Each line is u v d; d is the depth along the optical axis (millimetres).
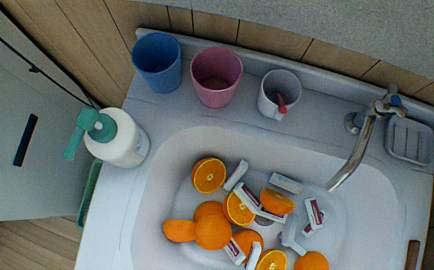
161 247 460
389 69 347
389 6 242
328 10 283
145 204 418
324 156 429
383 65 344
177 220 454
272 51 402
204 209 496
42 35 522
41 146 667
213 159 494
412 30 259
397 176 413
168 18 383
